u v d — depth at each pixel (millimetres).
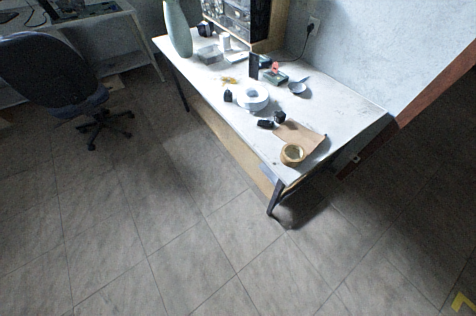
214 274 1125
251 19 1012
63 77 1118
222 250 1202
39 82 1073
